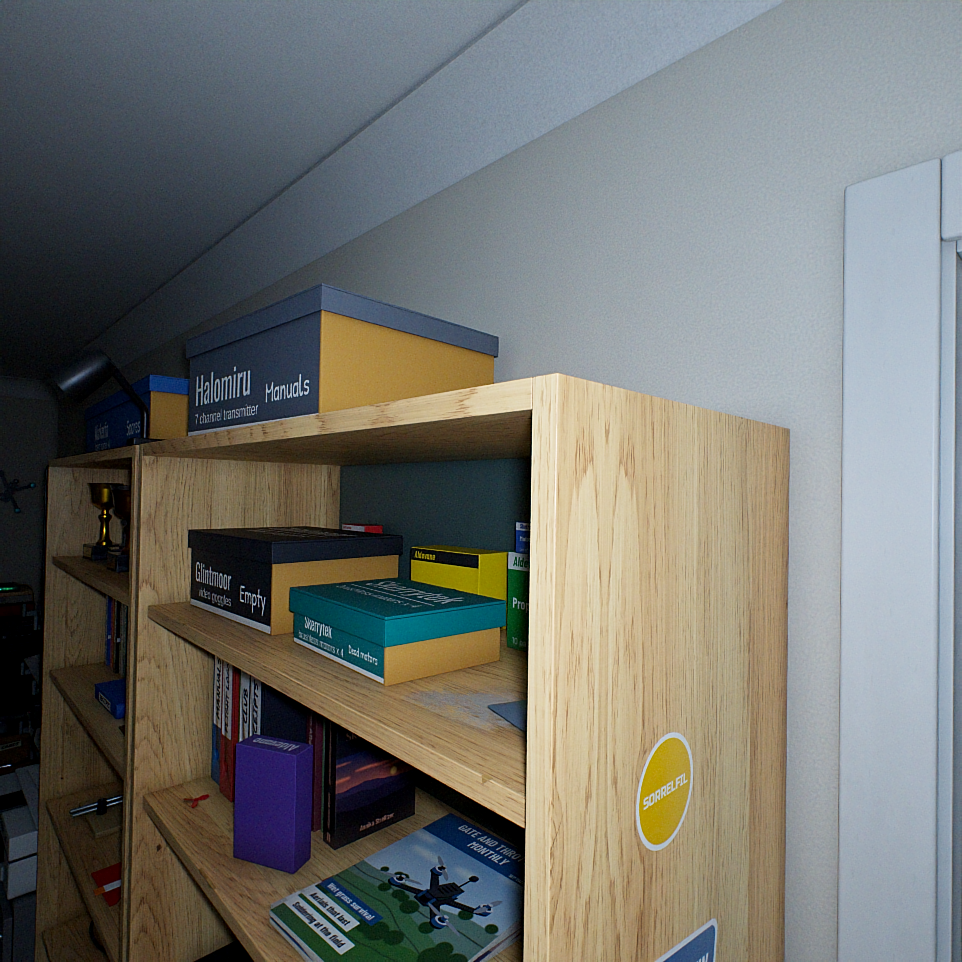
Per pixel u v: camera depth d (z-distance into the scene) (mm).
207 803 864
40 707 1468
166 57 784
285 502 1039
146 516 889
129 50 773
